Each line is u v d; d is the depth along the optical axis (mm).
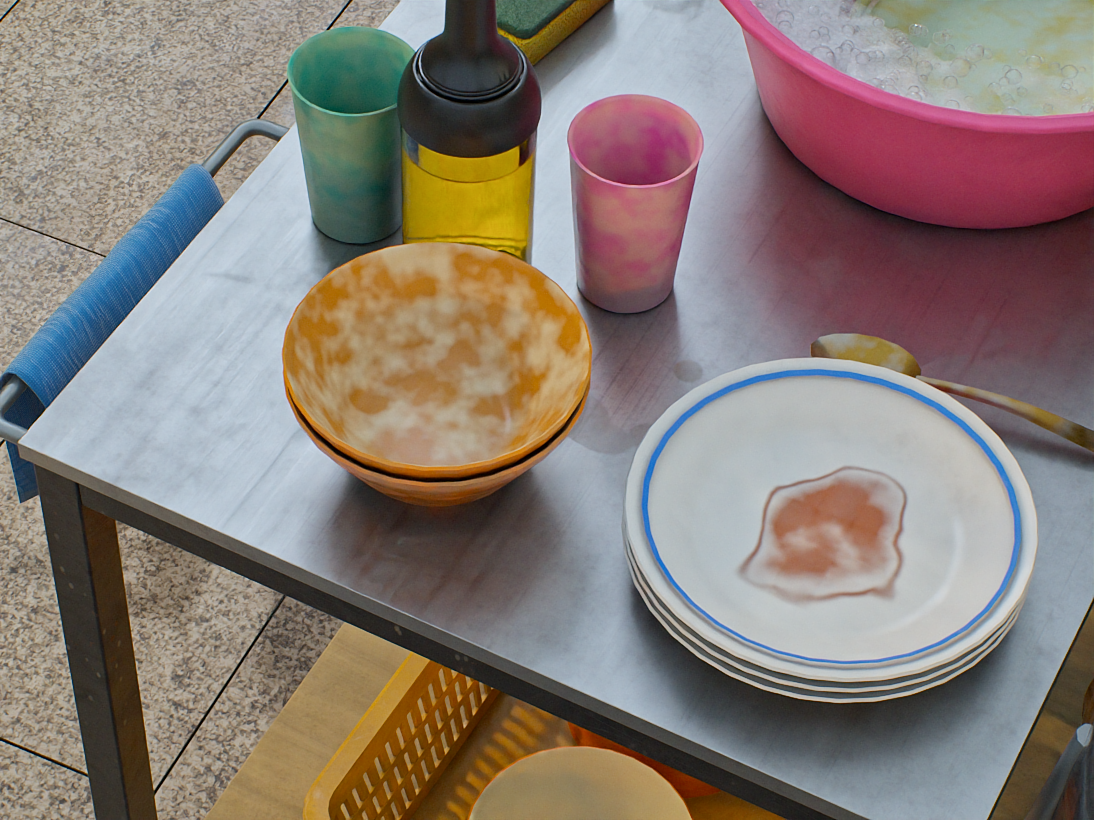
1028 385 1431
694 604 1275
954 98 1474
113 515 1397
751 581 1305
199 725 2138
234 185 2543
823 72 1398
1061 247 1501
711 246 1493
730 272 1480
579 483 1377
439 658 1341
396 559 1340
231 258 1476
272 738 1877
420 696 1785
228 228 1491
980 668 1307
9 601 2210
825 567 1312
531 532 1354
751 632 1276
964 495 1340
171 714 2141
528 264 1370
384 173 1445
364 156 1428
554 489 1373
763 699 1290
